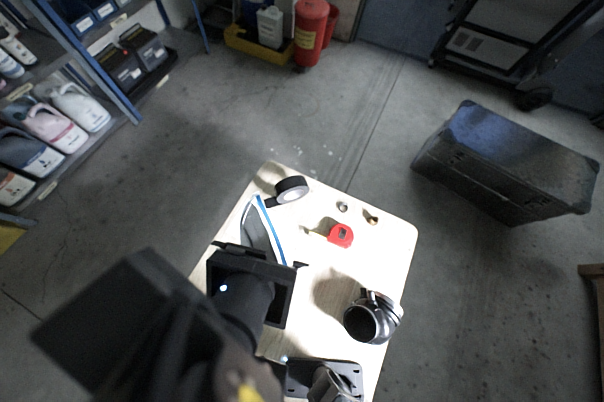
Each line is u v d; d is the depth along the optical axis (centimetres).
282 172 67.2
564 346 111.4
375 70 189.0
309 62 178.8
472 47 166.9
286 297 20.7
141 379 8.6
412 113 170.6
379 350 49.6
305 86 179.6
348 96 176.3
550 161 113.5
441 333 112.5
